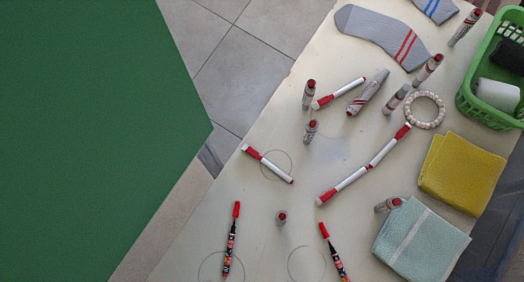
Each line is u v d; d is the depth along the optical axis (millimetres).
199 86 1689
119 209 574
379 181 789
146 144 532
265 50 1719
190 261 763
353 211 776
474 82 804
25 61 278
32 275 453
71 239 492
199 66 1710
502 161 760
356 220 772
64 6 282
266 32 1739
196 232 776
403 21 870
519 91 771
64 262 509
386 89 834
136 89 432
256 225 775
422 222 747
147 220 714
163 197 722
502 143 799
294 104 832
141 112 471
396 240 740
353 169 796
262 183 794
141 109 467
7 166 320
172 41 444
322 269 752
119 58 375
